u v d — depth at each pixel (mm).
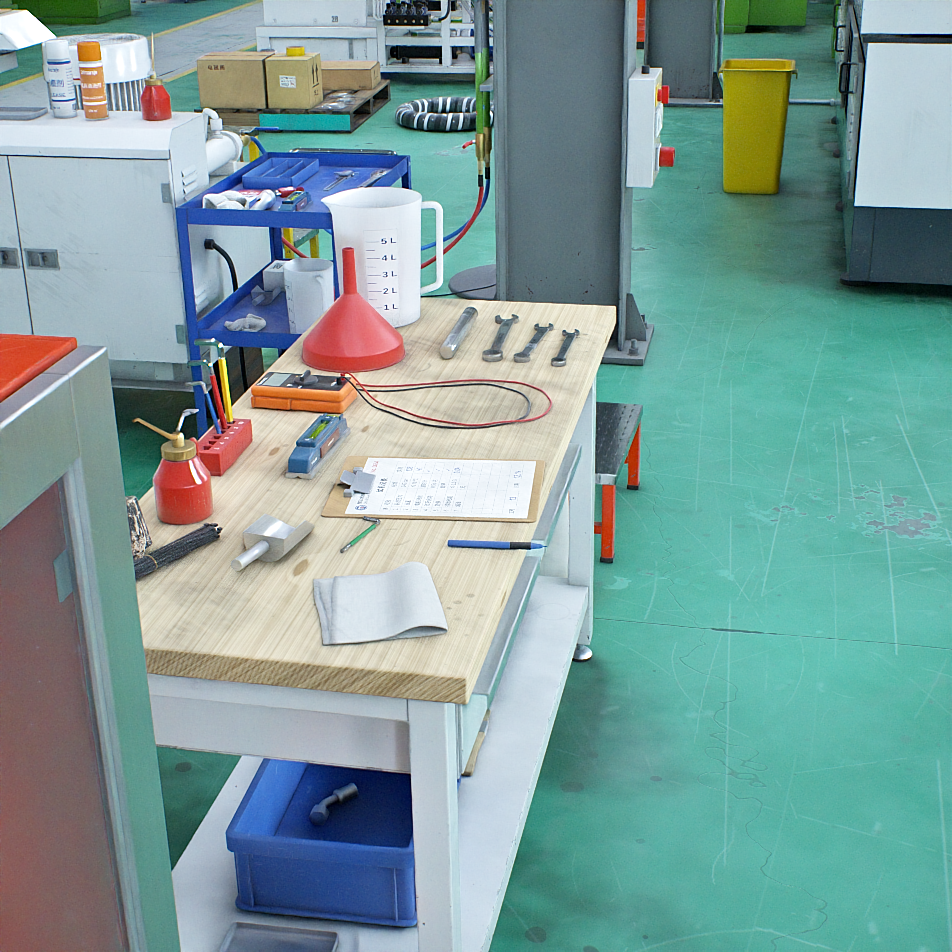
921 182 5655
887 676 3306
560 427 2504
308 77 9138
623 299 5227
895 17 5441
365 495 2257
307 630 1889
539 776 2984
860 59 5696
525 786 2623
